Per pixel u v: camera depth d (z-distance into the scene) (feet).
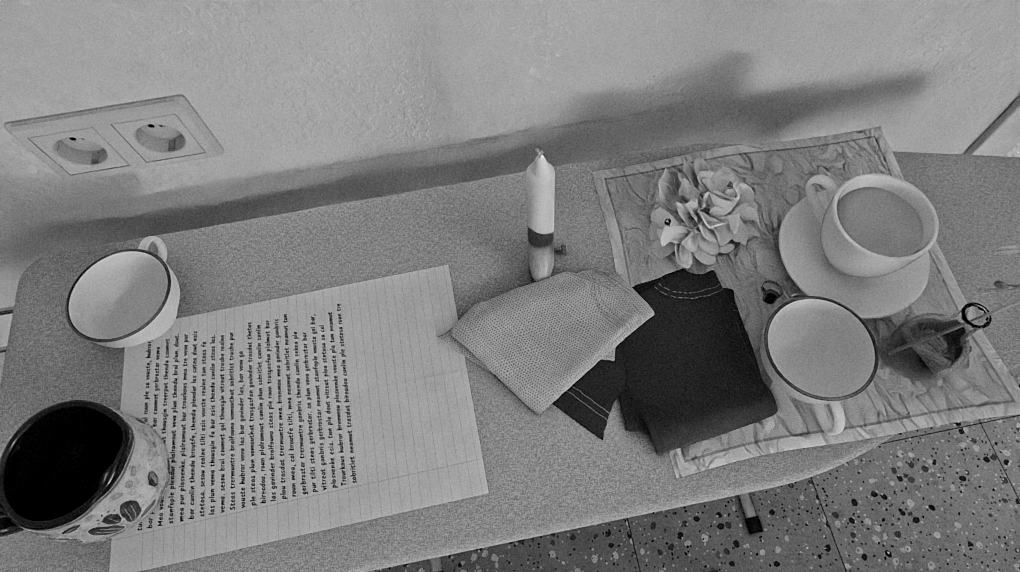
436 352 1.847
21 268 2.415
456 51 1.871
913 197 1.762
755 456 1.695
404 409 1.777
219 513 1.670
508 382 1.762
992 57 2.387
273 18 1.657
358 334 1.878
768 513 4.328
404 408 1.778
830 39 2.130
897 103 2.538
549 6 1.790
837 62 2.243
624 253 1.969
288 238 2.028
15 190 2.038
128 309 1.907
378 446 1.734
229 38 1.685
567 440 1.729
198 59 1.726
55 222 2.215
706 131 2.463
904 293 1.840
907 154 2.104
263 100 1.899
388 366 1.833
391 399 1.790
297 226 2.046
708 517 4.327
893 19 2.102
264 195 2.300
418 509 1.662
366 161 2.239
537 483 1.682
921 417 1.727
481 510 1.657
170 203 2.240
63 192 2.088
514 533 1.632
